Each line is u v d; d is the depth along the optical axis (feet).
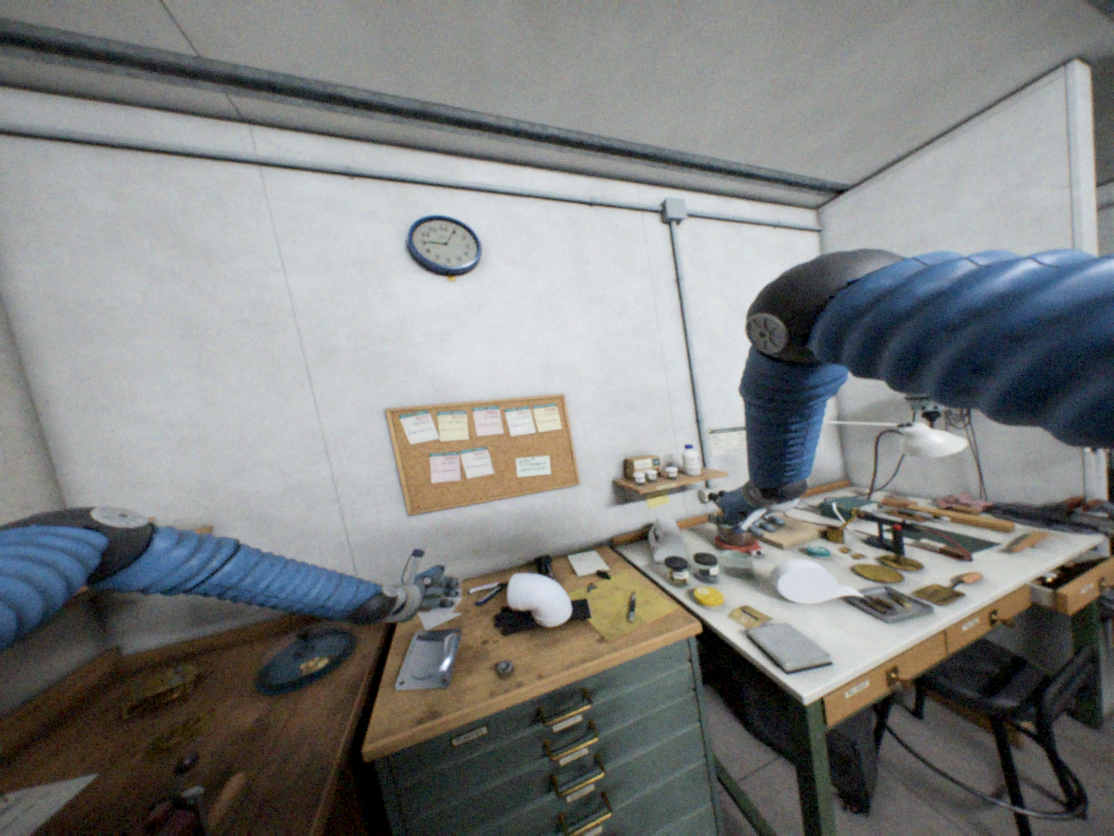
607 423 3.862
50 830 1.478
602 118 3.023
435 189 3.199
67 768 1.766
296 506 2.880
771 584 2.794
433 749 1.834
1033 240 3.246
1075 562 3.176
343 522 3.000
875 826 2.748
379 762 1.746
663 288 4.079
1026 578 2.558
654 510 4.101
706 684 4.259
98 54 2.194
